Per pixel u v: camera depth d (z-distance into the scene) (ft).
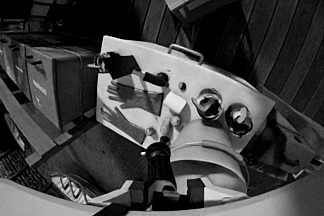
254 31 2.284
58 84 1.591
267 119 2.090
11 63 2.089
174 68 1.505
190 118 1.667
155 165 0.408
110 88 1.906
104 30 3.488
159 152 0.512
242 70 2.692
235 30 2.431
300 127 1.020
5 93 2.075
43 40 2.294
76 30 3.841
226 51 2.674
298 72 2.169
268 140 1.875
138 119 1.967
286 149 1.668
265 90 2.115
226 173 1.331
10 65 2.166
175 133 1.830
